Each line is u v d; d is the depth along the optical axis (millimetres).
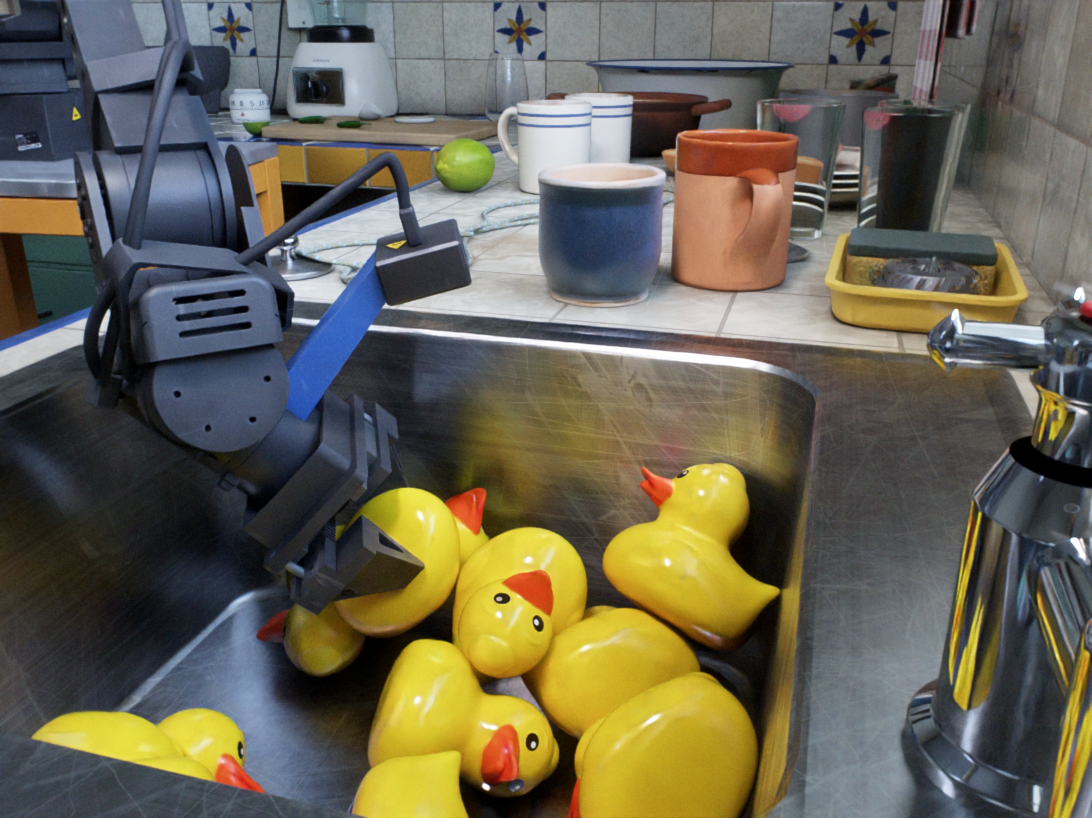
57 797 232
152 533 566
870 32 1697
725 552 518
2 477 461
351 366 603
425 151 1437
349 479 467
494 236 850
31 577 481
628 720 415
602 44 1829
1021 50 871
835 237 850
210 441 414
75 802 231
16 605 473
